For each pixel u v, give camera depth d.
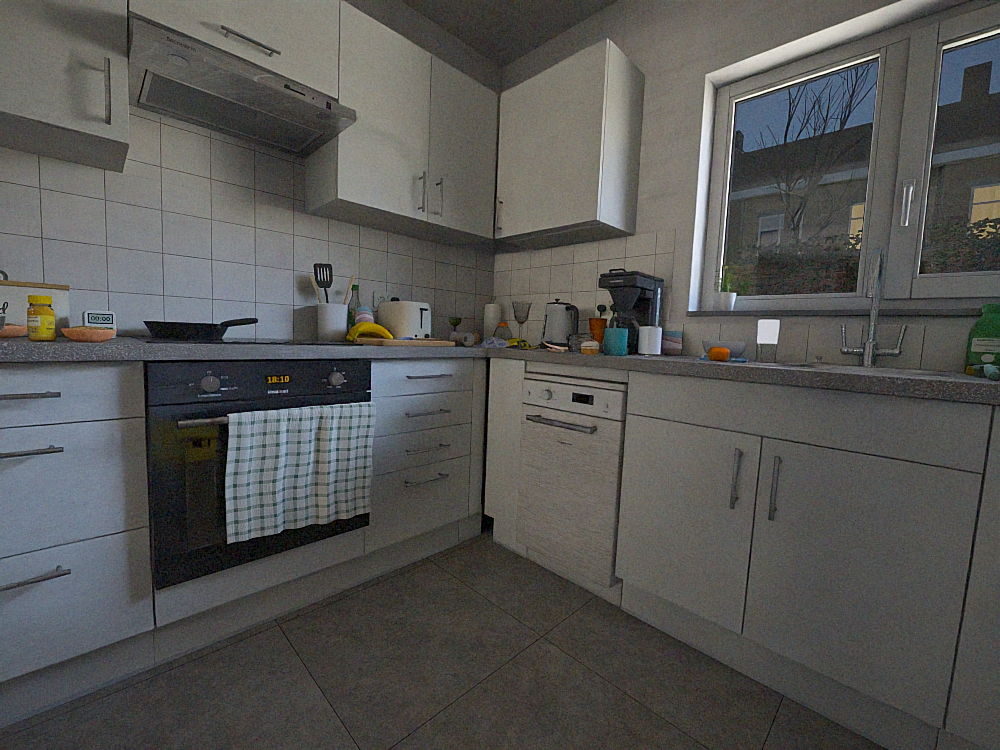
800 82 1.622
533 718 1.056
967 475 0.853
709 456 1.216
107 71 1.087
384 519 1.571
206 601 1.181
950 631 0.876
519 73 2.443
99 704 1.034
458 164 1.971
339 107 1.416
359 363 1.401
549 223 1.911
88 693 1.063
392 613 1.435
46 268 1.291
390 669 1.194
